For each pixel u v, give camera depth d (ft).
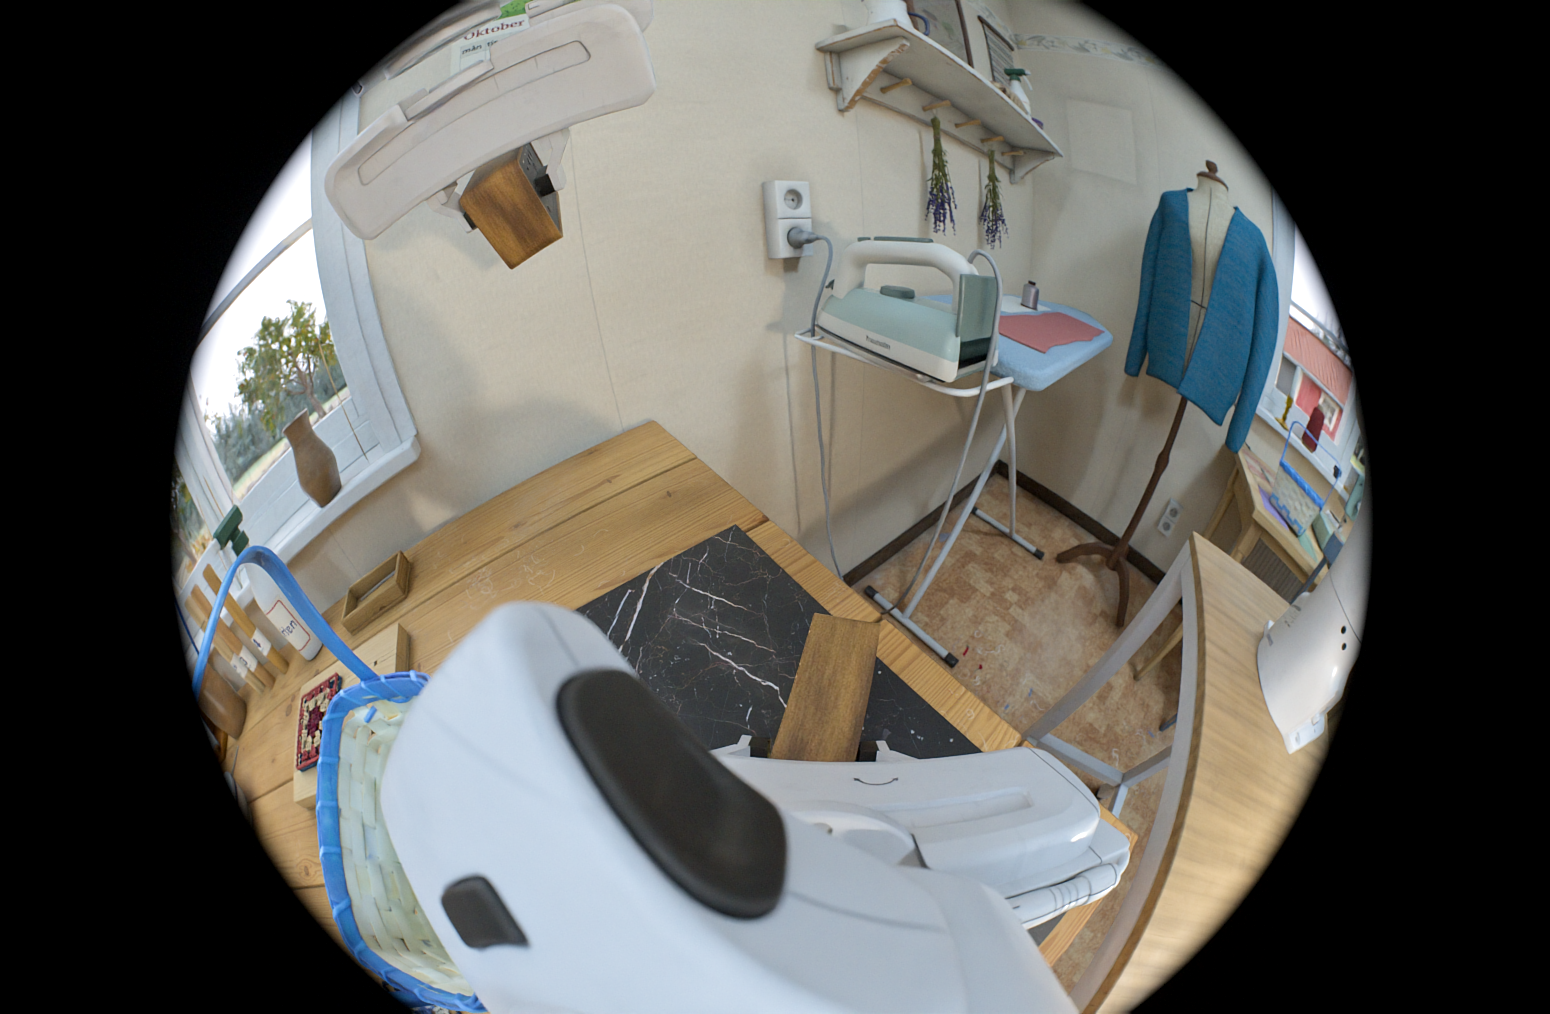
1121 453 3.580
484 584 1.144
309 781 0.338
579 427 1.757
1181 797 0.389
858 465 3.271
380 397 0.973
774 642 0.953
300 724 0.450
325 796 0.214
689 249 1.583
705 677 0.889
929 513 4.646
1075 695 1.836
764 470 2.667
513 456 1.599
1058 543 4.357
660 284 1.611
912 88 1.373
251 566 0.463
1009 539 4.510
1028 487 5.137
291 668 0.696
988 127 1.826
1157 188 1.354
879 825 0.244
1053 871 0.180
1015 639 3.461
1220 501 2.118
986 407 4.329
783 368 2.320
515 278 1.180
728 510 1.343
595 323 1.534
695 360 1.957
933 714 0.765
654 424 1.875
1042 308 2.579
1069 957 0.860
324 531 0.964
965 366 1.176
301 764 0.345
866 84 1.147
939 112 1.591
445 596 1.102
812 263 2.009
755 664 0.910
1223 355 1.314
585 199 1.149
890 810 0.320
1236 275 0.814
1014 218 2.837
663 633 0.988
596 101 0.310
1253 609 0.631
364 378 0.875
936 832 0.255
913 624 3.693
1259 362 0.988
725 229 1.614
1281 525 0.948
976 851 0.213
